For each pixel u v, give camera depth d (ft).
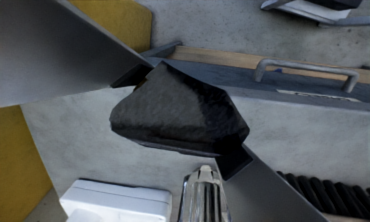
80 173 0.647
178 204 0.675
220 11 2.850
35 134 0.573
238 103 0.438
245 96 0.444
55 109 0.510
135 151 0.553
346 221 0.386
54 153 0.609
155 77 0.171
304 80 0.856
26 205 0.863
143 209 0.550
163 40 3.153
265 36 2.952
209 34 3.032
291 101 0.441
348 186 0.543
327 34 2.828
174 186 0.619
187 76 0.173
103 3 1.356
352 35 2.789
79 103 0.489
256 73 0.722
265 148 0.496
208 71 0.814
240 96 0.441
